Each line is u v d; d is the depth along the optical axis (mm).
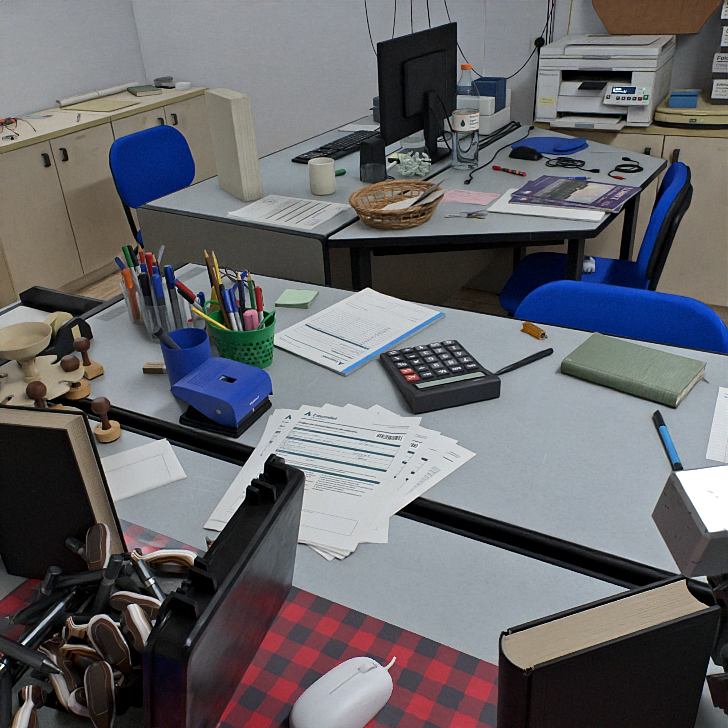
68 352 1480
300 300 1625
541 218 2014
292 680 803
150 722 581
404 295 2569
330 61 3755
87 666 746
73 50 3900
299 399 1291
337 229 2034
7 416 854
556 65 2837
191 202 2320
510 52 3323
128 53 4214
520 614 863
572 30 3165
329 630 857
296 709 737
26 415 853
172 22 4101
